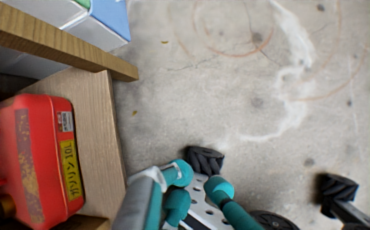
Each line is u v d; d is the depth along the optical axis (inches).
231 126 18.59
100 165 16.44
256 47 17.94
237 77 18.66
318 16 14.88
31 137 12.31
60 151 14.72
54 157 13.94
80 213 17.22
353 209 8.72
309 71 15.40
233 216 3.79
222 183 5.36
